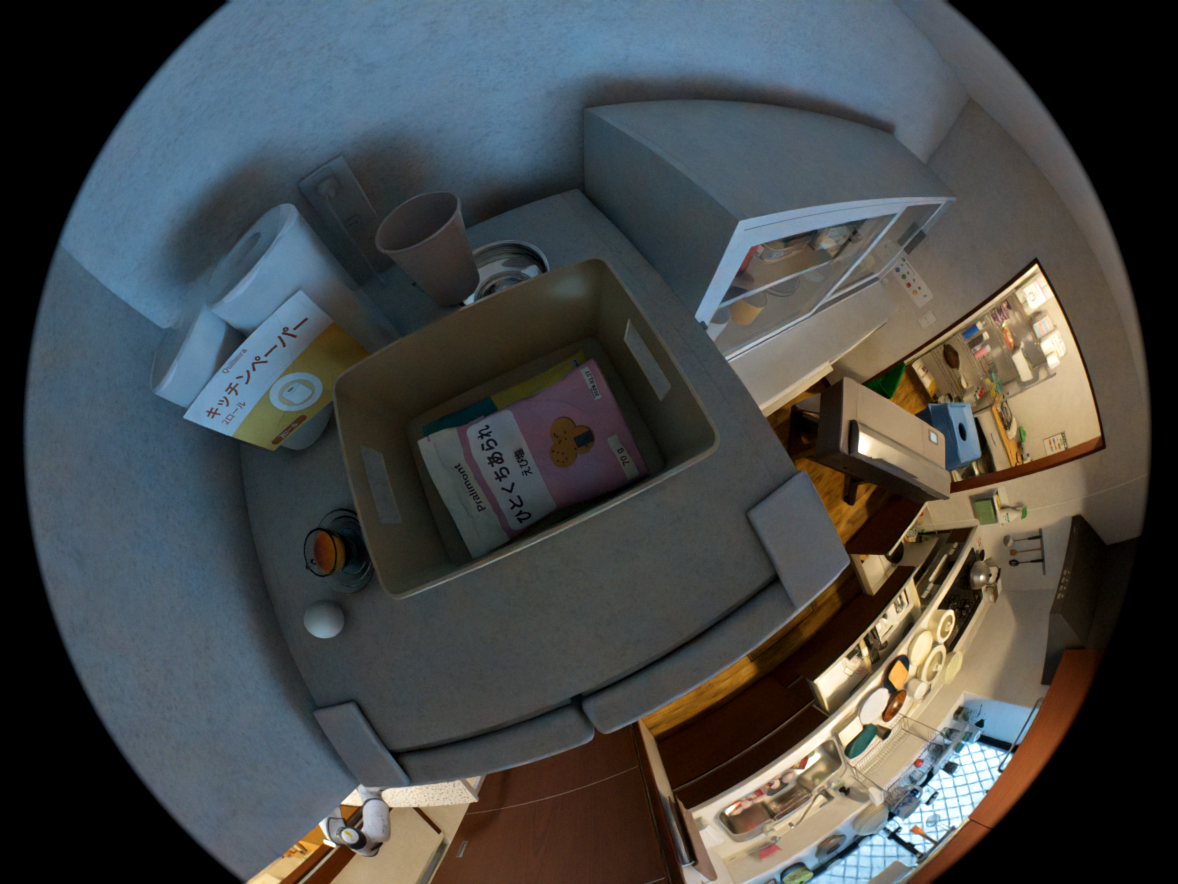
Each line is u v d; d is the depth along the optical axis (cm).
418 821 122.5
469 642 28.2
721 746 126.8
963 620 99.9
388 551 21.1
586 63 26.6
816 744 92.2
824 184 29.9
